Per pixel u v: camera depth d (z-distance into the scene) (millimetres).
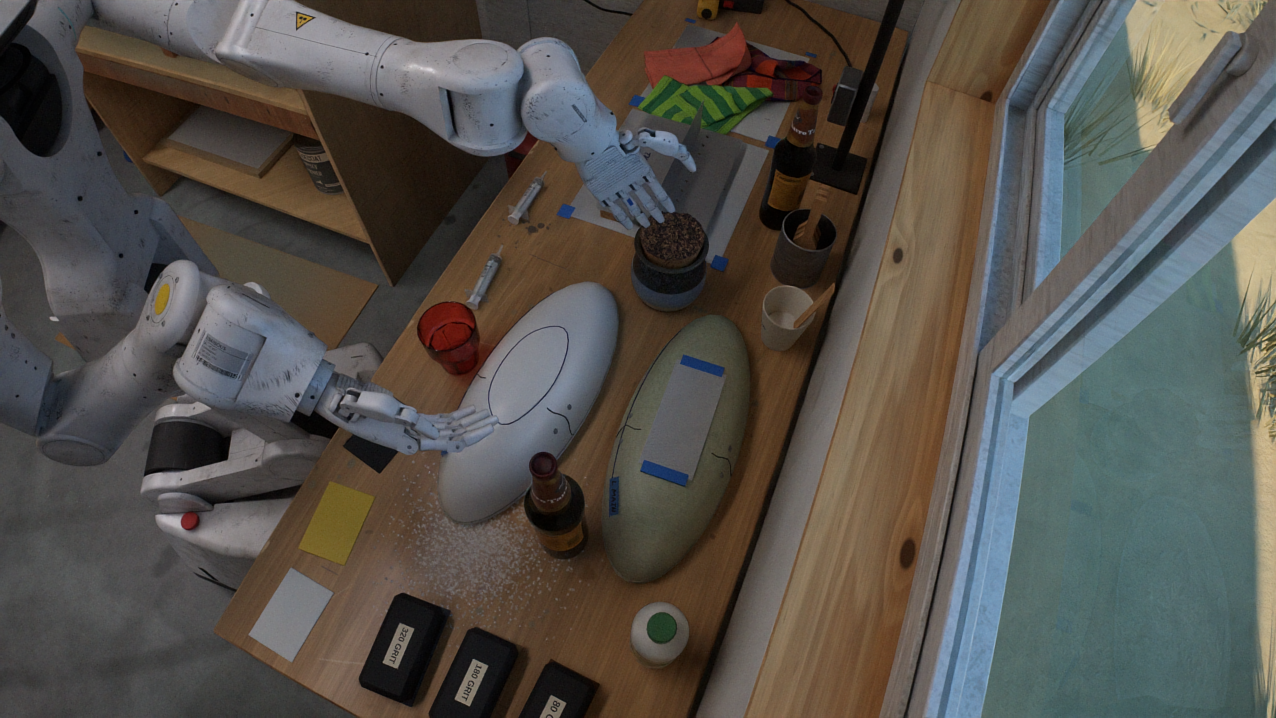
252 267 2106
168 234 865
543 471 626
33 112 589
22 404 601
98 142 702
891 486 559
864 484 559
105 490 1713
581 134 691
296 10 665
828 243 1046
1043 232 634
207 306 540
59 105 629
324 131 1528
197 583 1607
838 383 677
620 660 793
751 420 958
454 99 644
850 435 581
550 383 896
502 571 841
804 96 910
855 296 811
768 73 1289
